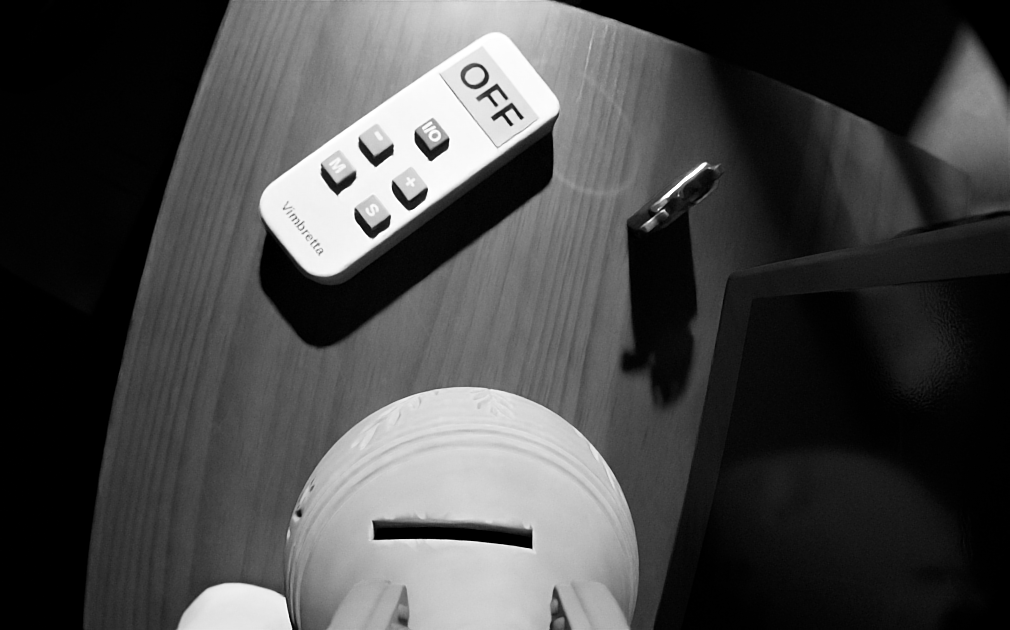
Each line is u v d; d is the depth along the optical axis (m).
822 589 0.106
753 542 0.134
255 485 0.224
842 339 0.117
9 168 0.347
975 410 0.079
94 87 0.356
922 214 0.263
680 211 0.207
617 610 0.086
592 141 0.240
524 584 0.116
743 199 0.249
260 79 0.223
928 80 0.335
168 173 0.373
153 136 0.362
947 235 0.093
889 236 0.260
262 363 0.224
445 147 0.214
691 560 0.164
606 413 0.242
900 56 0.368
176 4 0.362
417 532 0.221
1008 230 0.078
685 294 0.246
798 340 0.134
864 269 0.115
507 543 0.225
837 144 0.256
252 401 0.224
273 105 0.224
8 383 0.980
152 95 0.361
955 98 0.306
